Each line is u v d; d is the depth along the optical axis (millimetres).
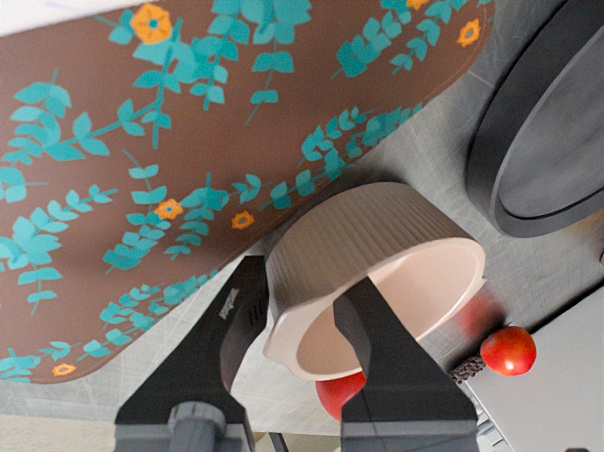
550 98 200
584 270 482
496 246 334
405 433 133
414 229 183
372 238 181
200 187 168
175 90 136
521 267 390
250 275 189
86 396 245
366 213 192
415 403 139
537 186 257
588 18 175
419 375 147
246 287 183
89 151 139
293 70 149
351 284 176
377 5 144
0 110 119
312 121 168
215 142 156
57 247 160
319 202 210
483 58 188
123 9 114
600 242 436
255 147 165
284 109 159
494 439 714
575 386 523
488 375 574
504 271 379
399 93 176
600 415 500
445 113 203
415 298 260
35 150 131
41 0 70
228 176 170
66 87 122
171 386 149
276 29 136
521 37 188
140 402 145
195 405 130
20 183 136
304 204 207
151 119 140
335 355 249
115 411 269
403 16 151
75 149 136
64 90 123
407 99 180
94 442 2160
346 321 184
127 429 139
